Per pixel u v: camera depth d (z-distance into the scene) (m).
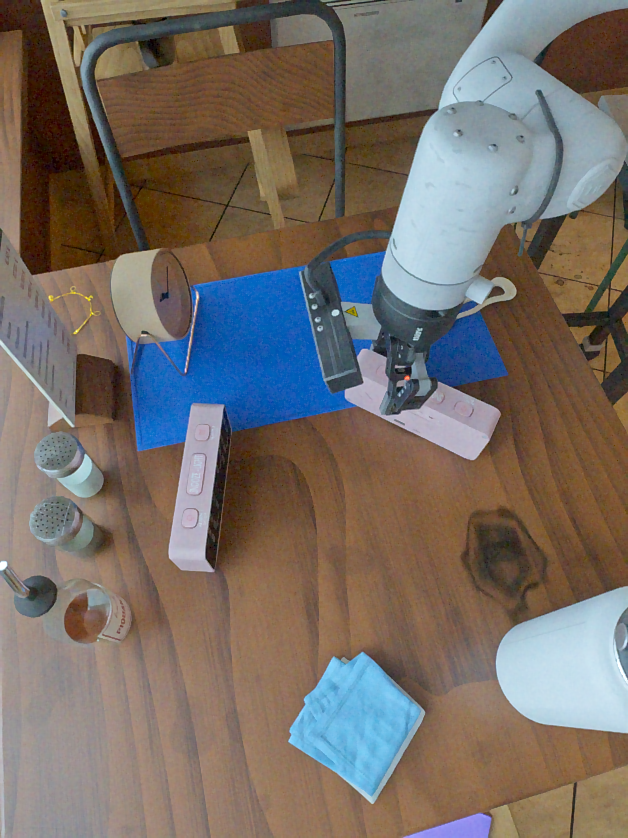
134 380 0.660
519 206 0.375
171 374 0.664
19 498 0.597
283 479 0.607
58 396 0.568
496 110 0.361
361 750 0.486
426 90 1.712
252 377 0.662
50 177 1.771
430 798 0.478
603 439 0.629
